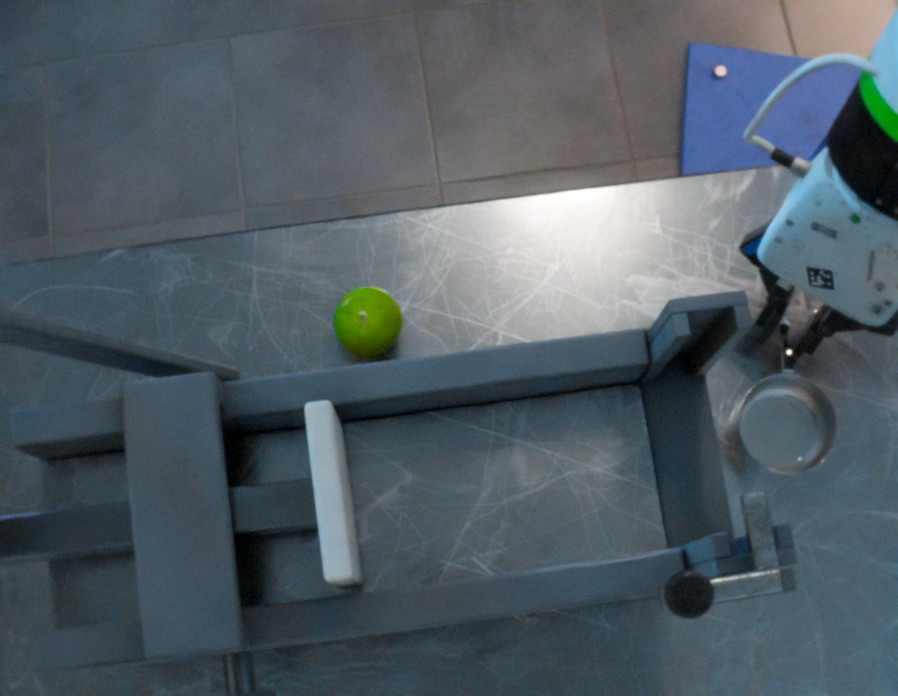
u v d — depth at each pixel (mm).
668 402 701
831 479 863
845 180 703
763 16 1926
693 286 897
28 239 1828
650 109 1884
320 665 830
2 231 1831
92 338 646
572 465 689
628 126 1876
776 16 1926
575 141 1870
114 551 636
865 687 827
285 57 1902
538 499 684
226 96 1886
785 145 1857
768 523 556
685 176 920
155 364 699
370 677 829
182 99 1885
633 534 680
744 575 551
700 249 904
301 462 689
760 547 553
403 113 1880
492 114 1880
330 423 601
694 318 614
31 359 882
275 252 902
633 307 893
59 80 1893
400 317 854
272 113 1879
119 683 826
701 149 1854
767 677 829
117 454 689
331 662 831
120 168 1856
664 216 910
